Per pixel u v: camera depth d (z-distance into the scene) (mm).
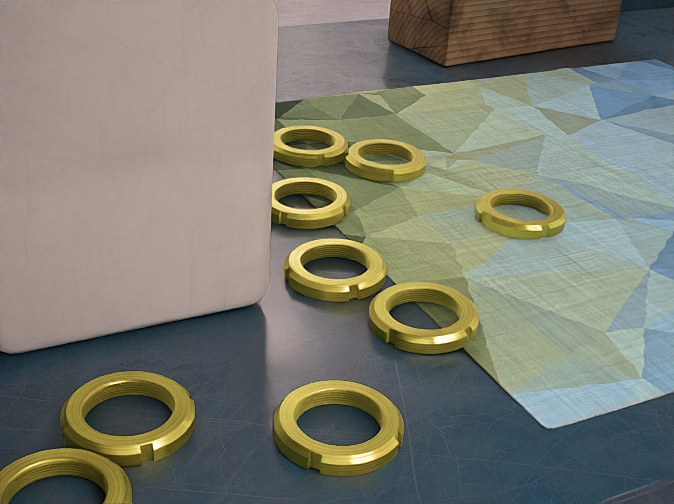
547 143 731
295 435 407
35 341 453
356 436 422
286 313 505
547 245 587
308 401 433
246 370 459
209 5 417
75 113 412
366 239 579
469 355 482
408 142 715
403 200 629
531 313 518
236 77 439
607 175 681
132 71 415
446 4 858
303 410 432
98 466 383
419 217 607
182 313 484
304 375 459
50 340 457
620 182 673
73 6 391
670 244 598
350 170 662
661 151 731
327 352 476
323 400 438
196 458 404
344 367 466
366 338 489
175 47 419
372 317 494
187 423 412
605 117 788
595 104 814
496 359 478
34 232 428
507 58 914
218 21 423
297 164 665
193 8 415
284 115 747
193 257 472
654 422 444
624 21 1058
